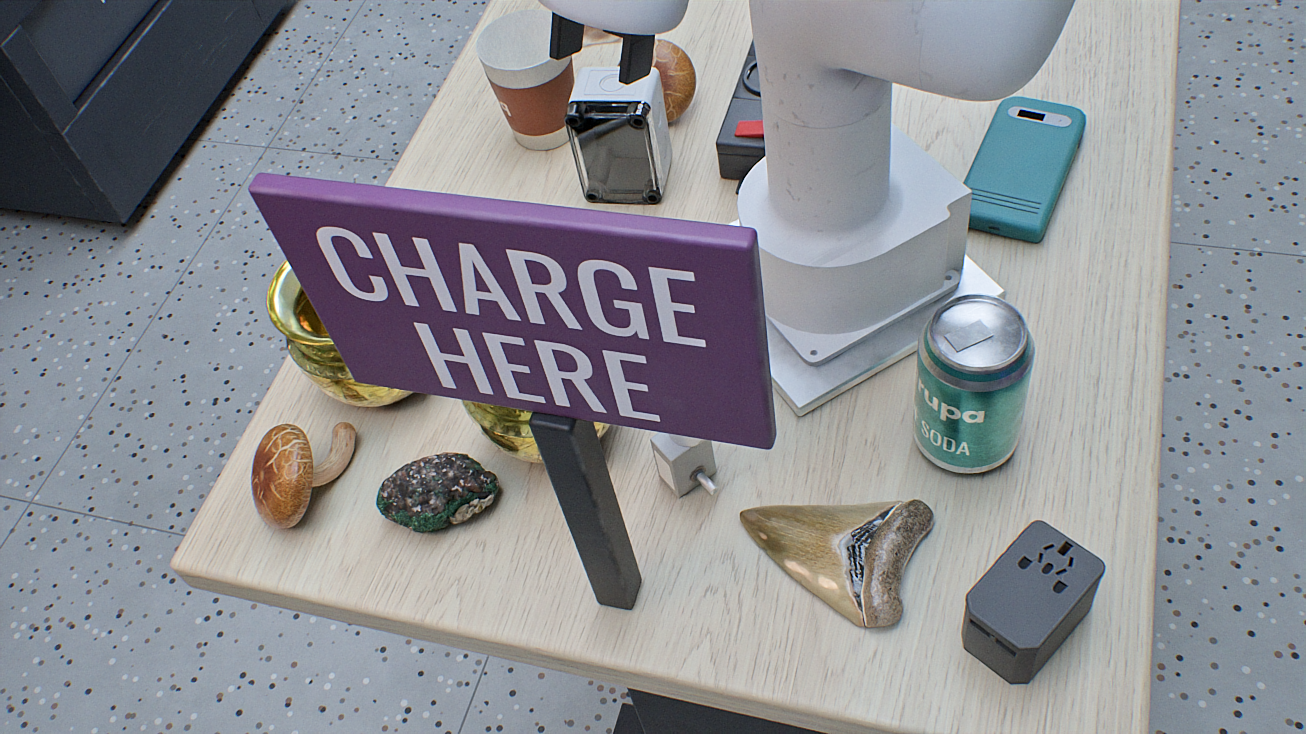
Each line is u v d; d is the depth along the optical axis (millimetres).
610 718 1678
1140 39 983
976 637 664
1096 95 950
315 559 786
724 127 928
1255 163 2143
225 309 2280
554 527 775
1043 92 960
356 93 2633
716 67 1036
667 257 459
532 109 957
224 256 2371
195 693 1792
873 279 783
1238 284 1985
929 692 675
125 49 2332
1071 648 679
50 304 2356
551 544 768
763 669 697
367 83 2650
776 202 781
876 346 816
